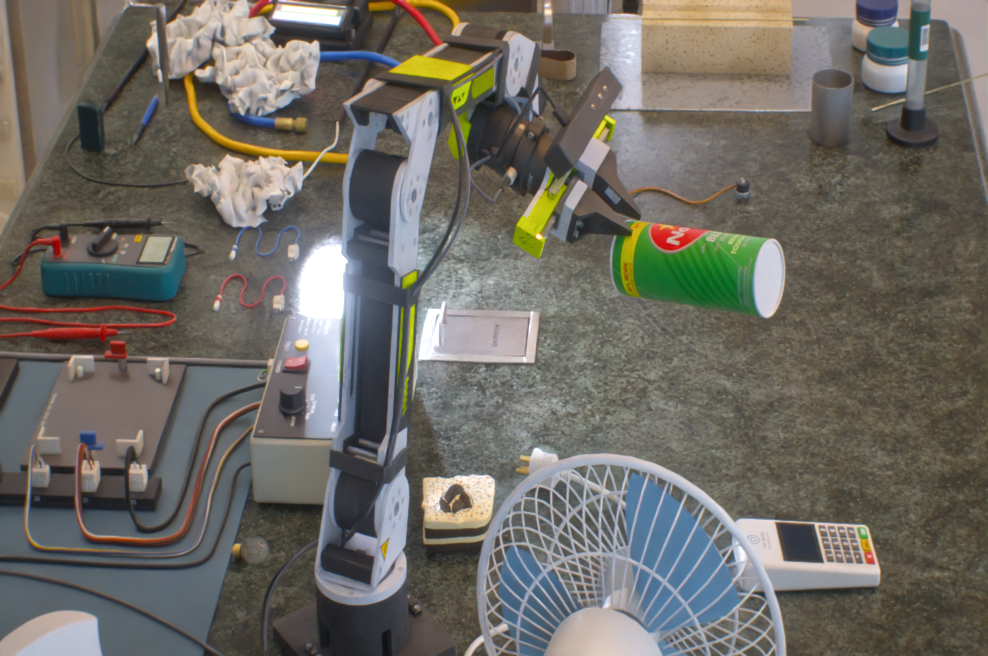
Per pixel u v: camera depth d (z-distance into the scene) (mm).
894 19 3323
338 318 2588
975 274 2800
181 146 3137
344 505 2160
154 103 3230
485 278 2819
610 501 2423
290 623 2236
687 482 1708
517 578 1753
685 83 3259
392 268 2095
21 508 2431
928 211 2935
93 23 5275
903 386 2595
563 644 1691
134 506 2420
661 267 2266
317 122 3189
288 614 2248
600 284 2800
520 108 2353
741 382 2610
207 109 3231
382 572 2159
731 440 2513
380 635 2172
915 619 2246
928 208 2942
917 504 2406
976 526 2371
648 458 2487
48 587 2315
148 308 2777
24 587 2316
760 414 2554
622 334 2702
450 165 3072
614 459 1721
